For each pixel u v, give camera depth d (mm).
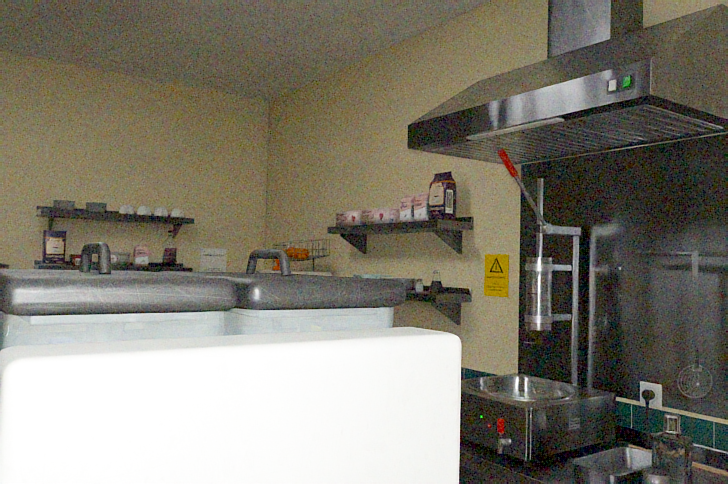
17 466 384
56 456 396
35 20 3487
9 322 3950
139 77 4452
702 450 2099
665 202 2255
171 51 3949
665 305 2239
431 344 581
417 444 568
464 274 3108
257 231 4965
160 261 4517
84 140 4234
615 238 2415
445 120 2350
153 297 516
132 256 4404
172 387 440
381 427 545
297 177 4600
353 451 527
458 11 3186
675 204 2224
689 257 2175
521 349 2777
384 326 3408
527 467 2016
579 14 2341
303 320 3486
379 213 3373
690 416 2156
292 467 494
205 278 553
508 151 2513
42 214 3876
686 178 2195
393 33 3547
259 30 3553
